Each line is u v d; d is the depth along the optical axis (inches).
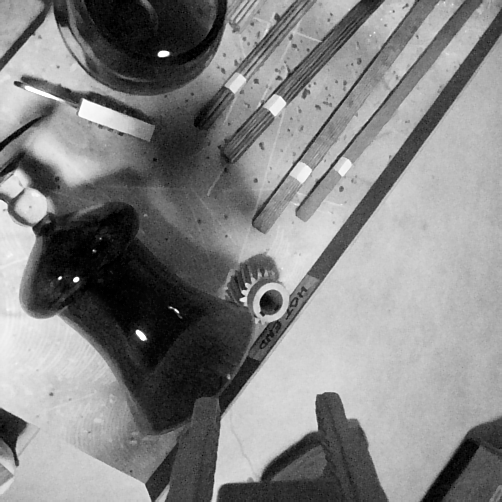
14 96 13.34
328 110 17.57
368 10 16.93
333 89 17.50
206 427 8.19
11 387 14.67
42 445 46.78
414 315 64.26
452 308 67.15
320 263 18.12
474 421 74.04
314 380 59.17
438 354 67.61
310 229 18.12
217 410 8.87
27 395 14.91
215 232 16.58
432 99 19.49
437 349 67.34
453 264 65.71
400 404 66.21
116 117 13.40
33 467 46.75
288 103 16.51
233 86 15.46
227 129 16.12
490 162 65.48
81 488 49.21
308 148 17.50
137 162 15.10
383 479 67.65
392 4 17.93
